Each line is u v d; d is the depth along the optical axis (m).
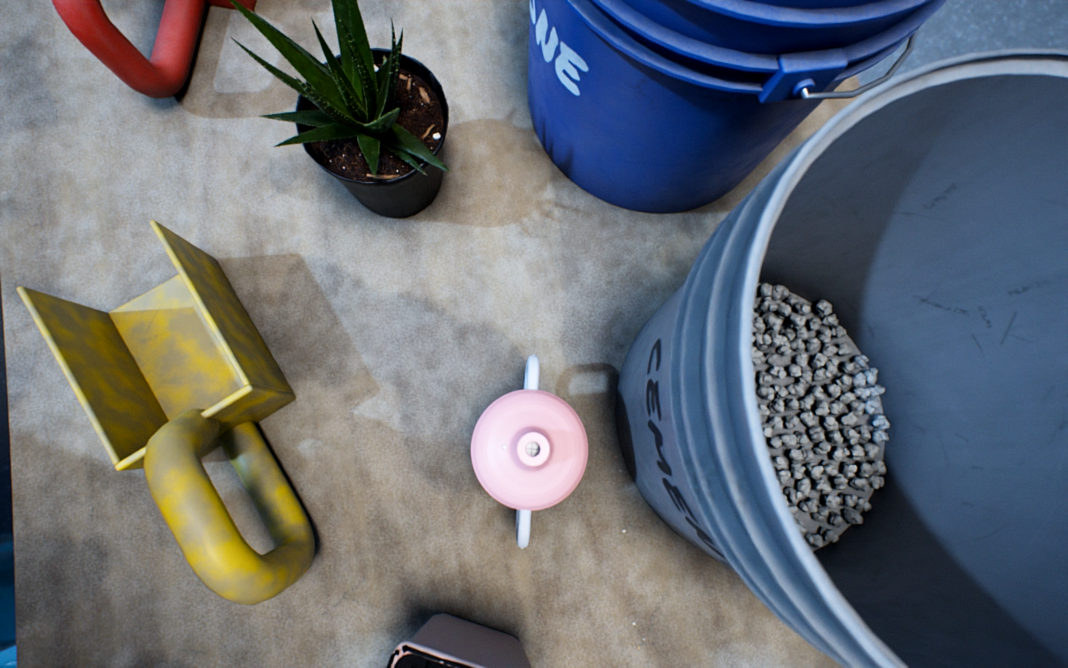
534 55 0.358
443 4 0.452
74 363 0.309
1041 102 0.207
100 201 0.396
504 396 0.298
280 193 0.406
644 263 0.415
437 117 0.347
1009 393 0.305
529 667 0.292
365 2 0.447
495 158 0.425
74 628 0.337
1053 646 0.220
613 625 0.358
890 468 0.380
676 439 0.217
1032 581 0.254
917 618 0.261
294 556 0.302
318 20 0.440
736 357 0.163
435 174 0.371
